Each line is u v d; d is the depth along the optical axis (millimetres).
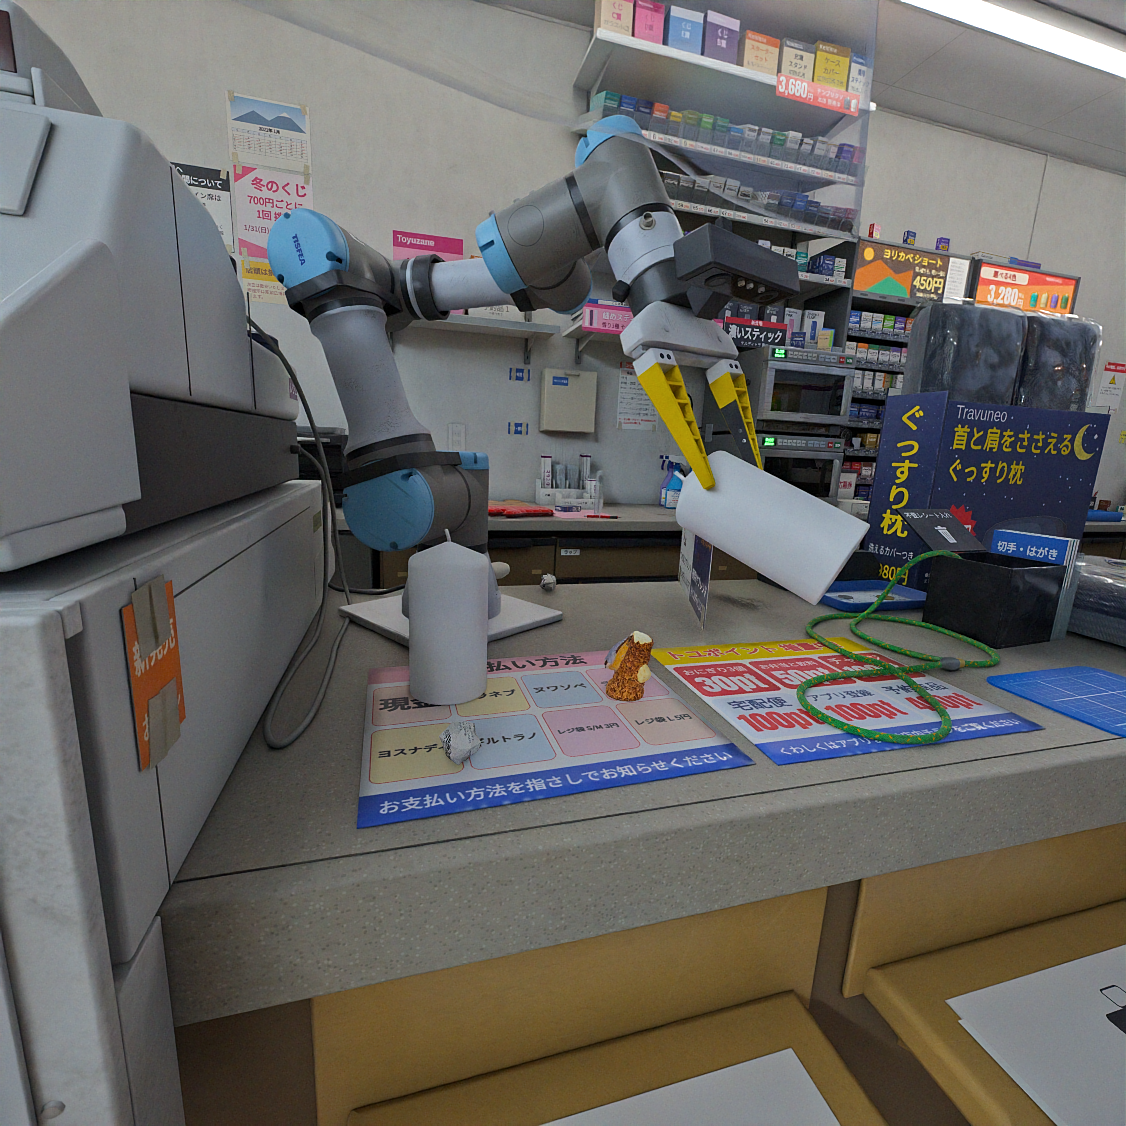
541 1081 356
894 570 971
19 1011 201
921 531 788
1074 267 3096
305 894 279
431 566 452
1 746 183
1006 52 2206
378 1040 334
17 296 204
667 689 528
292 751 398
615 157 439
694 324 444
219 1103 320
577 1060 369
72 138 282
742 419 456
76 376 233
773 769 403
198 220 374
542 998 362
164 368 319
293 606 565
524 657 592
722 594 906
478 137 2152
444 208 2169
